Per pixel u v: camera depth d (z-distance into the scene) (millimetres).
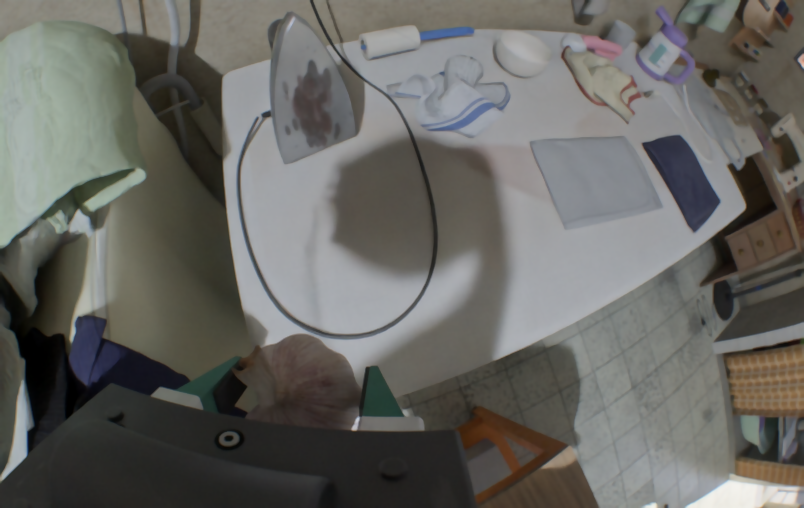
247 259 394
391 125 485
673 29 507
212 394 101
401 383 361
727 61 898
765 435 880
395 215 433
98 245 251
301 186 436
